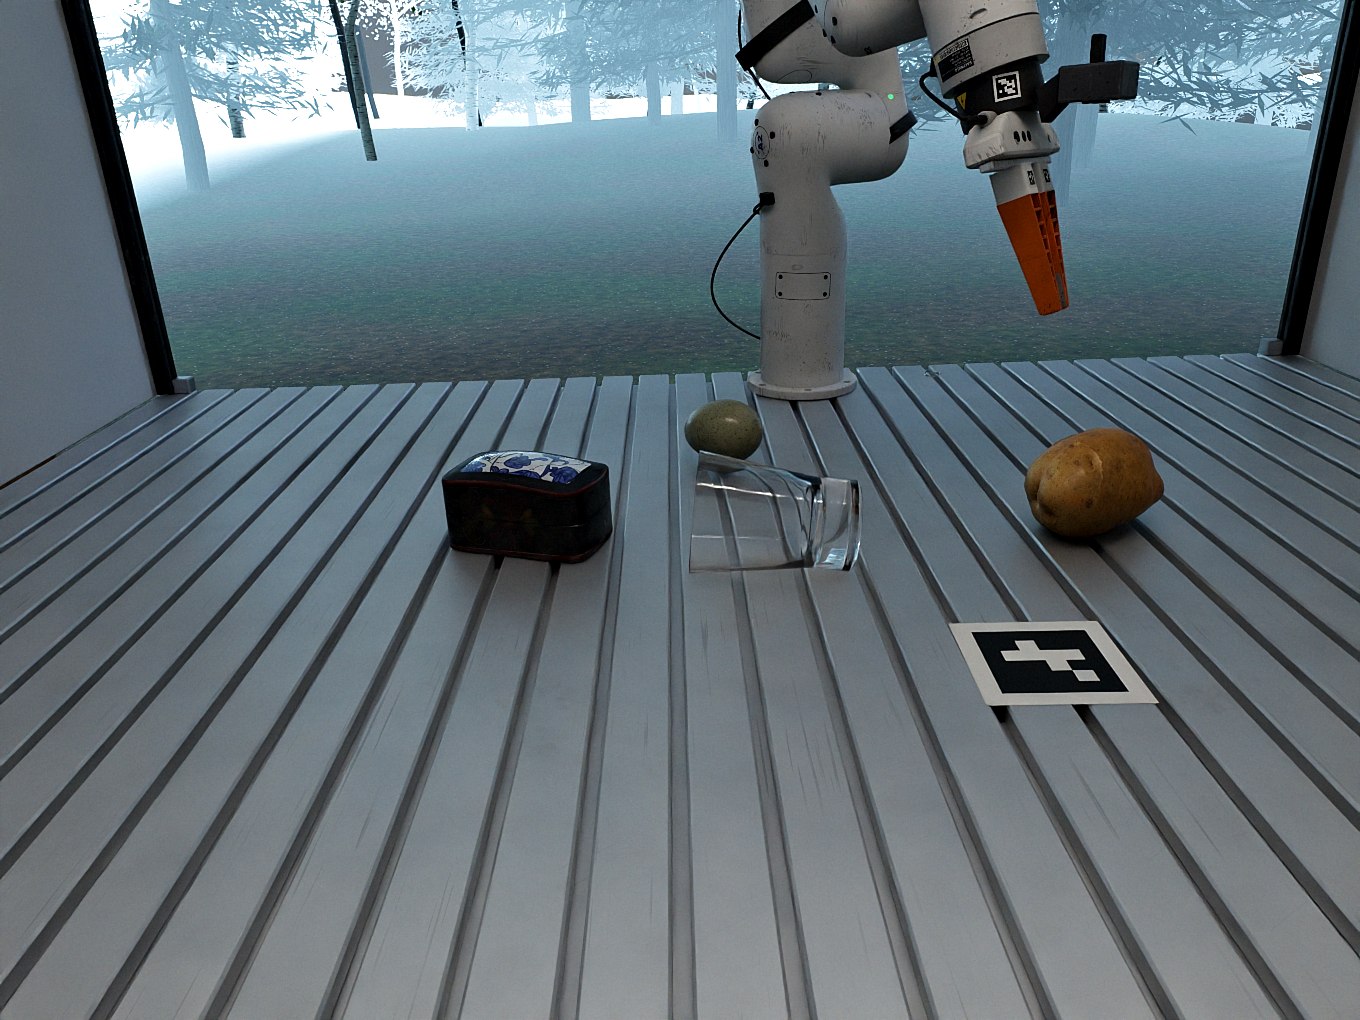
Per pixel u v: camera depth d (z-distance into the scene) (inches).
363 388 48.27
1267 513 31.15
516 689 23.27
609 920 16.67
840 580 27.85
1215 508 31.63
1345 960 15.51
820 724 21.58
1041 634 24.77
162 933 16.79
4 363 37.55
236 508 34.34
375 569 30.04
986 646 24.33
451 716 22.32
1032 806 18.95
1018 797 19.19
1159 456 36.86
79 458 39.83
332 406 45.56
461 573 29.05
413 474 36.91
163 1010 15.34
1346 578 27.03
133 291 46.41
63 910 17.61
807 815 18.90
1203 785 19.37
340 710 22.69
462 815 19.22
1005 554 29.05
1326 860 17.46
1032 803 19.02
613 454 38.25
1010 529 30.66
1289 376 44.95
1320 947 15.75
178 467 38.46
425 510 33.62
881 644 24.59
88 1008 15.44
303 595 28.98
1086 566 28.17
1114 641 24.68
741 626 26.60
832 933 16.26
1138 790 19.70
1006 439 38.37
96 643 25.94
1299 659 23.40
